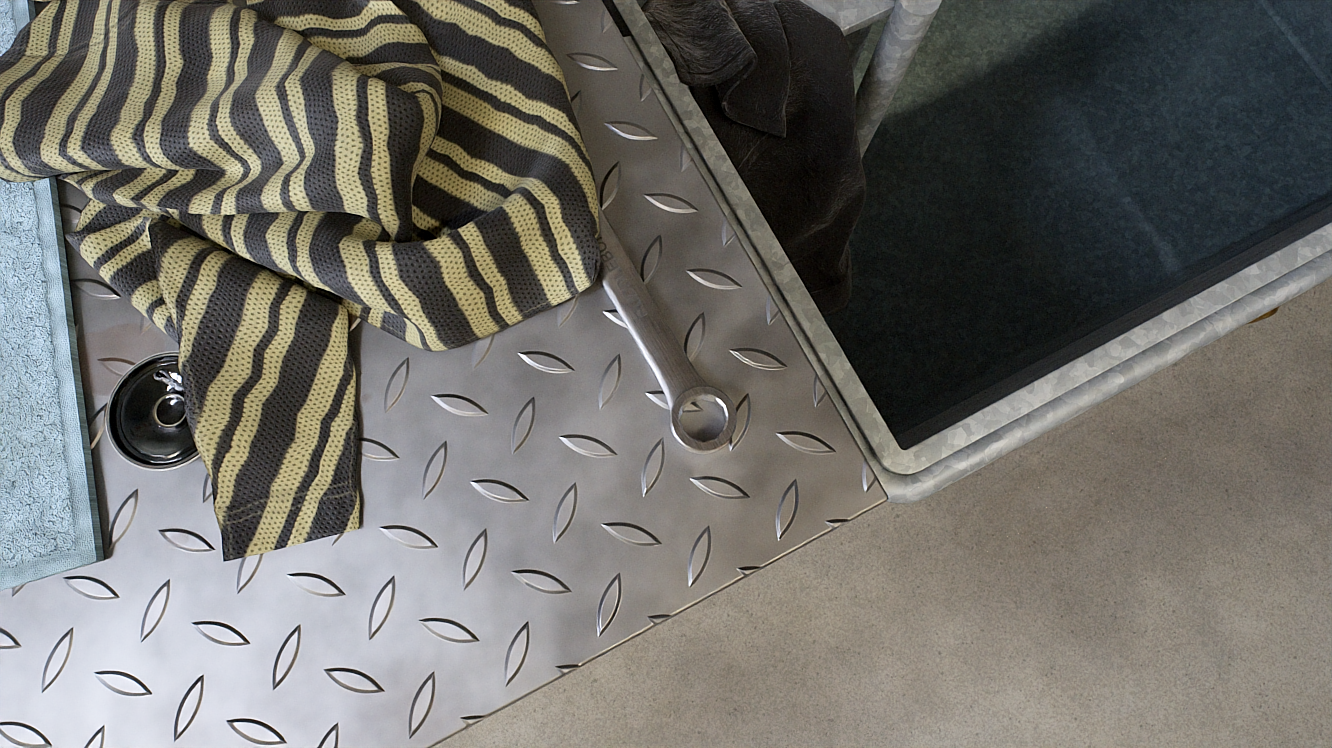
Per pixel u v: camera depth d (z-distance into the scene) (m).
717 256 0.309
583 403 0.296
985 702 1.059
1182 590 1.090
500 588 0.281
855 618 1.086
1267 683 1.061
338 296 0.304
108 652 0.277
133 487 0.290
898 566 1.102
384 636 0.277
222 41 0.302
